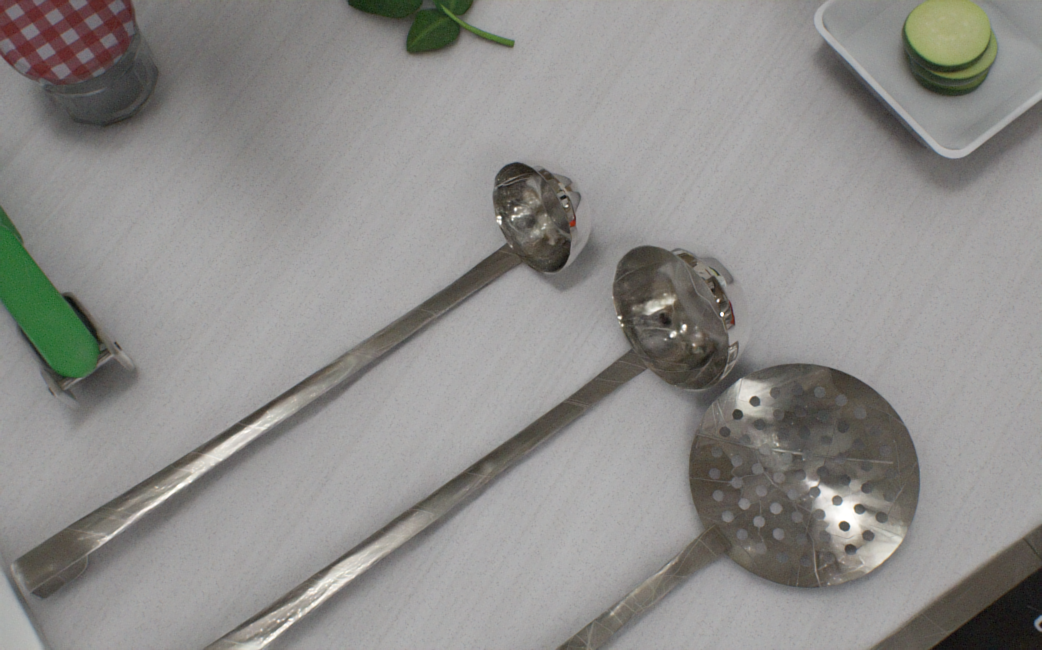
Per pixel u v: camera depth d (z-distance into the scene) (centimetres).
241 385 70.8
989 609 66.0
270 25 77.6
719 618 66.4
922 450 68.8
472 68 76.5
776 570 66.4
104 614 67.2
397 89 76.2
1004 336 70.6
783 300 71.6
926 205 73.1
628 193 73.8
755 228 72.9
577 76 76.2
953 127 73.6
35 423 70.4
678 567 66.2
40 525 68.7
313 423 70.0
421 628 66.6
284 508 68.6
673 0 77.5
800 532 67.2
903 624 66.0
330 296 72.3
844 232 72.7
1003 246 72.2
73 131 75.7
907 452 66.9
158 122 75.8
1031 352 70.3
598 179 74.1
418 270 72.6
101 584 67.7
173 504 68.9
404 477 69.0
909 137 74.4
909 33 72.2
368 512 68.5
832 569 66.1
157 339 71.7
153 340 71.7
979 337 70.7
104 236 73.7
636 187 73.9
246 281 72.7
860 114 74.9
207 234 73.6
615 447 69.2
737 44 76.5
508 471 69.0
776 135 74.7
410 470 69.1
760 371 68.7
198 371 71.1
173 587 67.5
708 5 77.4
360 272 72.7
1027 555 66.8
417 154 74.8
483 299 72.0
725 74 76.0
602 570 67.2
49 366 68.7
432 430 69.7
